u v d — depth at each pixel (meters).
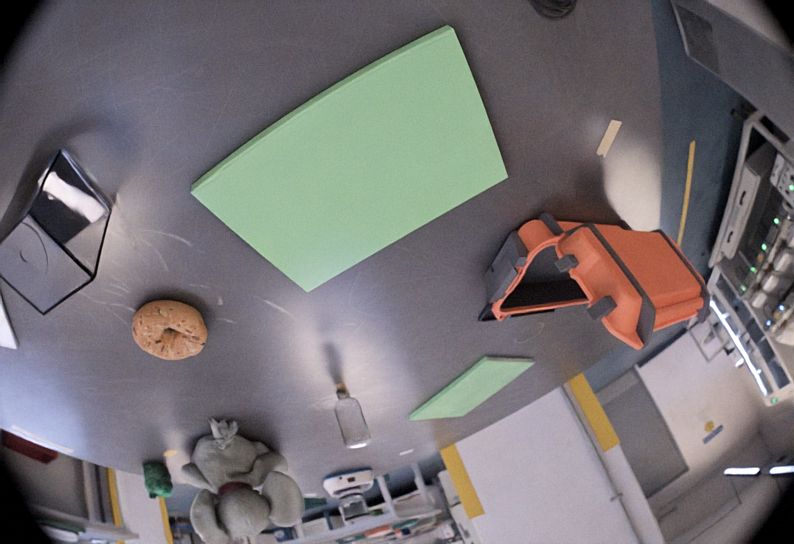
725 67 1.122
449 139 0.333
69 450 0.538
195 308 0.391
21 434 0.449
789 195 1.612
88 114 0.209
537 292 0.557
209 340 0.436
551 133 0.377
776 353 2.590
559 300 0.564
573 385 1.131
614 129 0.398
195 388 0.500
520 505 1.027
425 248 0.443
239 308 0.414
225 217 0.314
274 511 0.558
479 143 0.346
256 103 0.264
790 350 2.472
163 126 0.246
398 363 0.622
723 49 1.037
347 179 0.330
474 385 0.785
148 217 0.294
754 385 4.118
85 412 0.461
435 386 0.745
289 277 0.391
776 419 3.329
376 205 0.362
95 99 0.204
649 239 0.448
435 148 0.336
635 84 0.357
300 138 0.287
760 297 2.581
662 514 4.269
